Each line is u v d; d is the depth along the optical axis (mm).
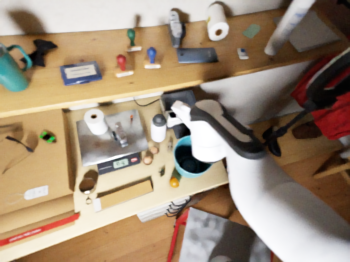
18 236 798
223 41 807
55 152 891
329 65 611
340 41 869
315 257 260
